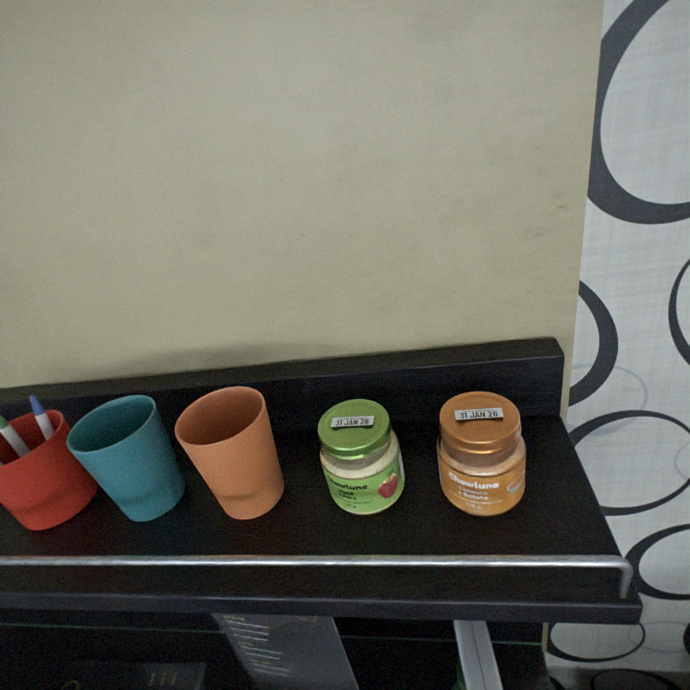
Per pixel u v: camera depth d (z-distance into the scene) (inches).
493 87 11.15
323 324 15.47
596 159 11.72
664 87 10.72
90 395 17.08
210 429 13.92
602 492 18.07
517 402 14.78
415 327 15.08
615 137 11.40
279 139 12.42
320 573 11.59
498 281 13.85
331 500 13.54
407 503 12.92
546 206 12.50
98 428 14.28
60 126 12.96
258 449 12.42
